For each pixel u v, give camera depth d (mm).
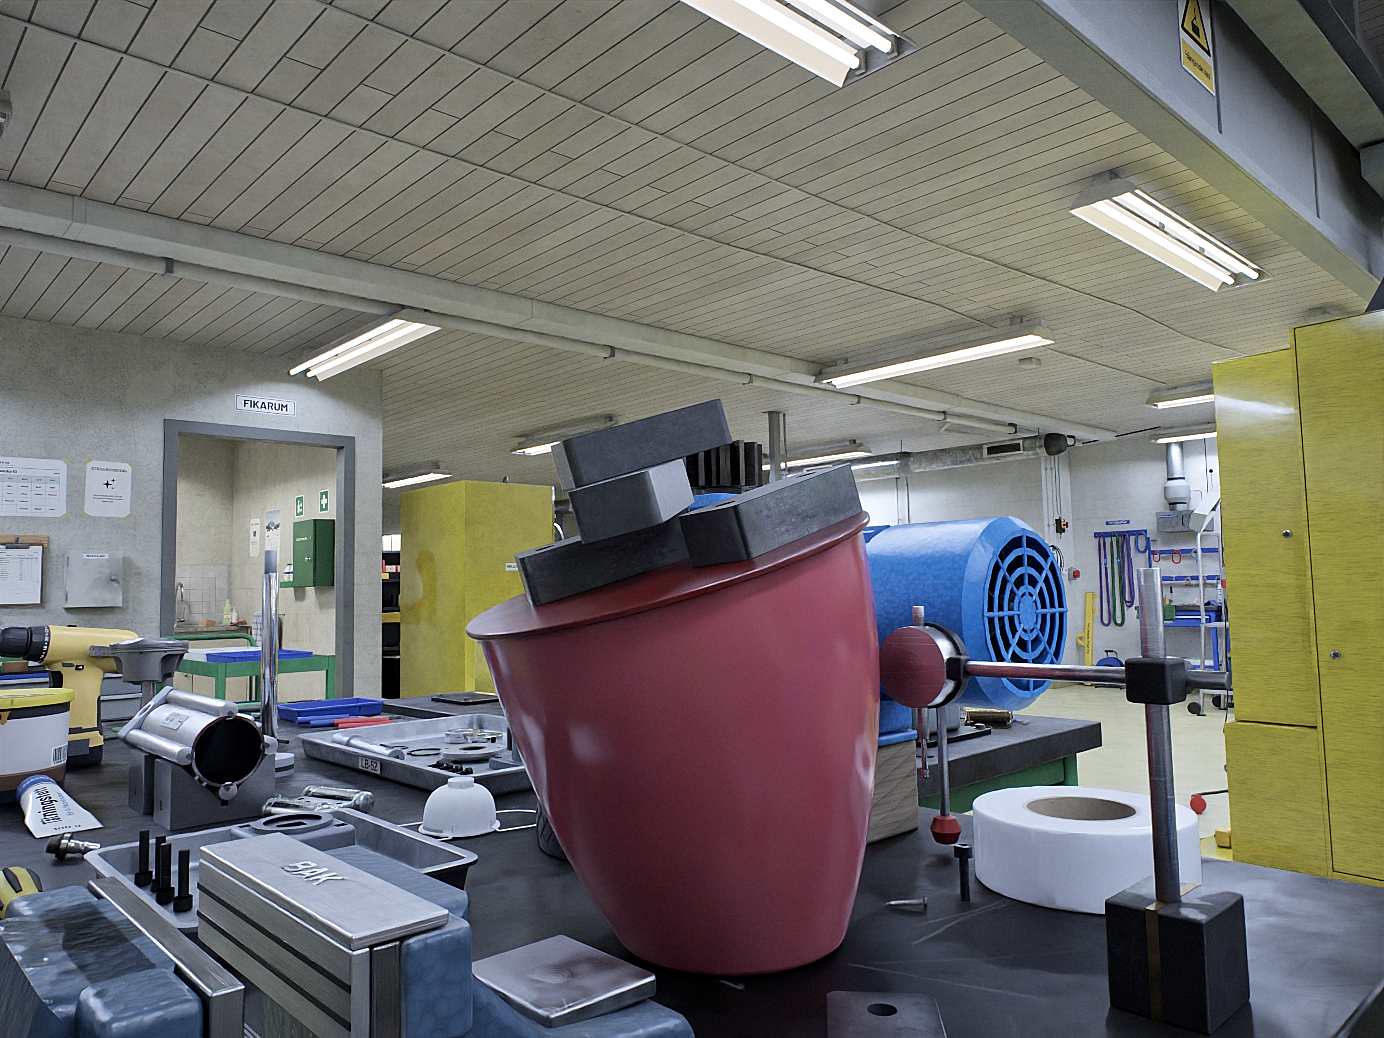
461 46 2627
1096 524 10454
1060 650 792
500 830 902
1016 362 6544
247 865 305
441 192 3578
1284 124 3927
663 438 635
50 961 238
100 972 231
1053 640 784
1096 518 10456
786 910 539
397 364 6225
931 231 4080
